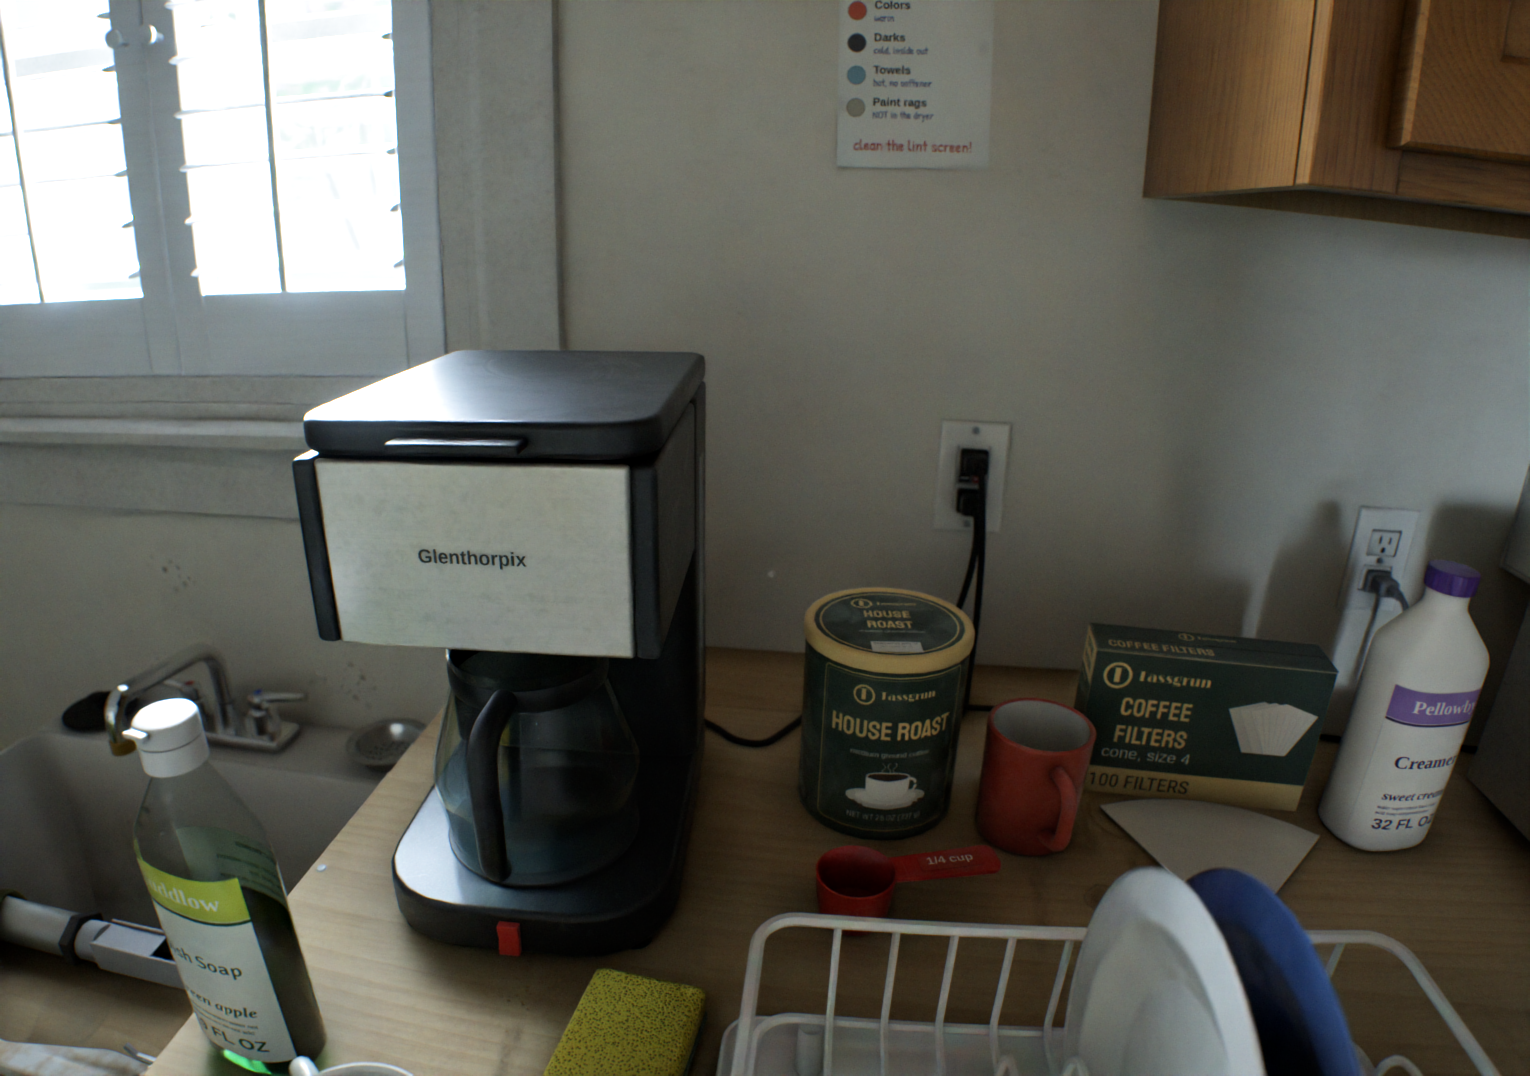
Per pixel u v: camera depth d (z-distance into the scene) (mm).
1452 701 584
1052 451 863
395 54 805
